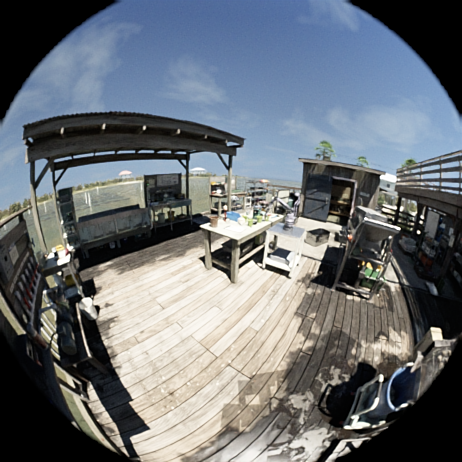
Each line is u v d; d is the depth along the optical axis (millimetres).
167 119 2178
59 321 635
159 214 4599
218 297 2204
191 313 1861
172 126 2280
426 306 1015
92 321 1289
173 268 2843
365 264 1823
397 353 686
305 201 6617
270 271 2895
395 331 1029
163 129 2626
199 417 587
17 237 408
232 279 2531
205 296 2206
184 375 1016
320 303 1997
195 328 1631
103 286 2004
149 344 1287
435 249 2458
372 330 1253
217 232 2414
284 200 6015
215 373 1083
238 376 1059
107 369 765
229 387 935
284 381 959
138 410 483
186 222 5605
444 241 1755
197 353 1298
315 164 5927
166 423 445
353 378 734
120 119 1546
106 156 3104
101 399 388
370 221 1521
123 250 3293
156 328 1530
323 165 6337
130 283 2245
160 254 3307
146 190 3914
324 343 1321
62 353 436
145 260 3003
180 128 2416
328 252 3622
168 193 4955
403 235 3914
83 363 667
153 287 2258
